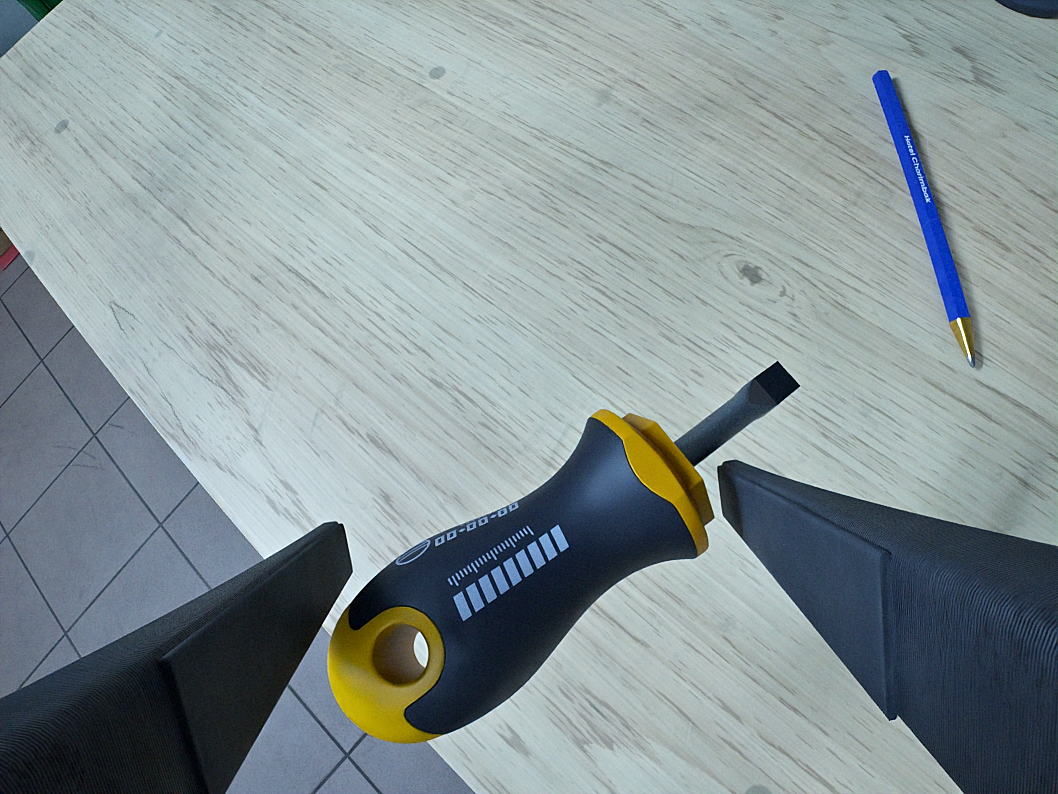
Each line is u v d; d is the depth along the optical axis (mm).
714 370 243
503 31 324
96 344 305
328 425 265
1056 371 219
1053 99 255
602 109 295
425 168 302
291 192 313
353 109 324
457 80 318
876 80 268
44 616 1262
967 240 241
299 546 110
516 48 318
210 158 333
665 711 207
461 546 110
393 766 1048
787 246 255
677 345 249
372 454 257
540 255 274
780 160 269
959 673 53
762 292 250
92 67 387
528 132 298
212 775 69
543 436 247
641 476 108
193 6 387
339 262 292
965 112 261
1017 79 262
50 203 348
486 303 271
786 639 208
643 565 114
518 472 244
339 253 294
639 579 223
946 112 262
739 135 277
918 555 60
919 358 230
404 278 283
